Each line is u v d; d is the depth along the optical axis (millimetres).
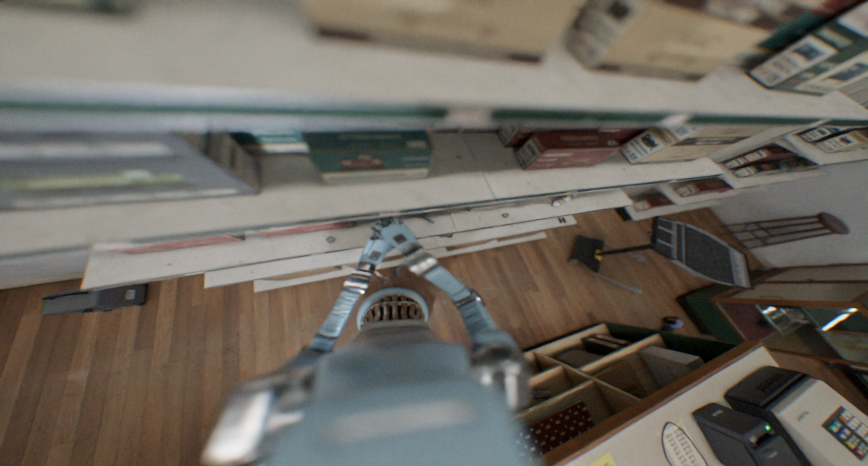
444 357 333
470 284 1753
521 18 235
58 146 256
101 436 1028
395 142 432
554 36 262
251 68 182
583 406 983
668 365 1156
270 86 178
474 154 639
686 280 2275
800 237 2207
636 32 281
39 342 1120
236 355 1259
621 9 276
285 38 210
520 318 1715
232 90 168
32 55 145
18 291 1186
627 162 793
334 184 495
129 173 319
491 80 257
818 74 475
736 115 384
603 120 311
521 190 613
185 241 637
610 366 1214
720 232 2771
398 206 505
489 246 1817
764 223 2581
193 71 168
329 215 459
